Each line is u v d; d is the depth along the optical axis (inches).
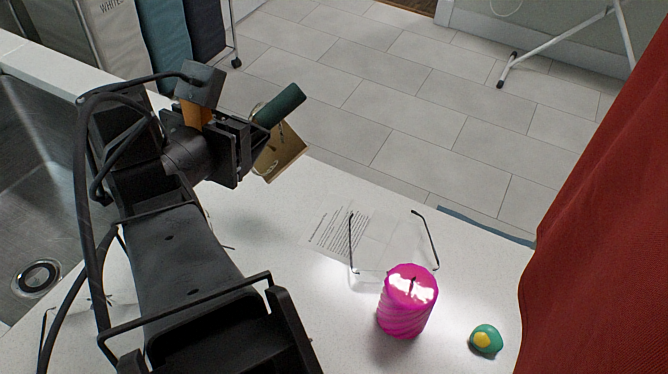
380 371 24.84
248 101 94.75
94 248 8.80
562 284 14.48
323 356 25.19
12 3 71.24
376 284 28.28
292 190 32.82
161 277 11.27
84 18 64.96
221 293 9.22
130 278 27.57
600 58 106.74
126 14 70.48
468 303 27.80
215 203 31.65
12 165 45.53
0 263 40.59
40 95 40.99
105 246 12.16
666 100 10.80
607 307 9.55
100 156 16.92
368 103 96.62
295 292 27.61
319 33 113.33
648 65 13.82
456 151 88.63
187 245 12.61
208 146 20.01
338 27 115.67
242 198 32.07
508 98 100.59
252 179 33.28
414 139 90.16
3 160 44.52
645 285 8.21
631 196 11.47
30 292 38.97
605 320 9.38
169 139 19.39
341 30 114.83
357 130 90.90
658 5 95.45
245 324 9.40
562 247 15.00
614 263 10.32
